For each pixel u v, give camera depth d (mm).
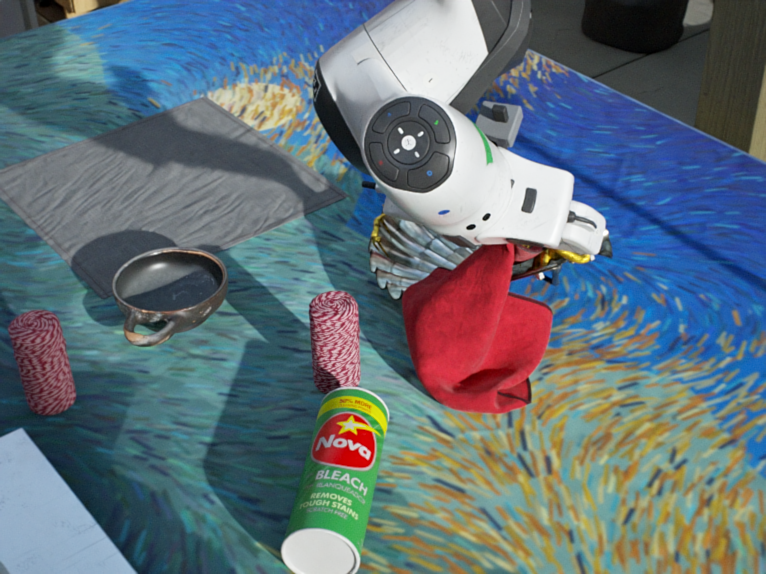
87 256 1401
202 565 1025
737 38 1570
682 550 1029
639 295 1323
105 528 1061
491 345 1225
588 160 1559
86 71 1795
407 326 1219
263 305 1320
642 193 1492
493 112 1030
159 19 1944
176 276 1339
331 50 941
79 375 1230
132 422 1171
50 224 1457
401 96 865
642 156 1565
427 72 909
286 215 1464
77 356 1254
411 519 1063
